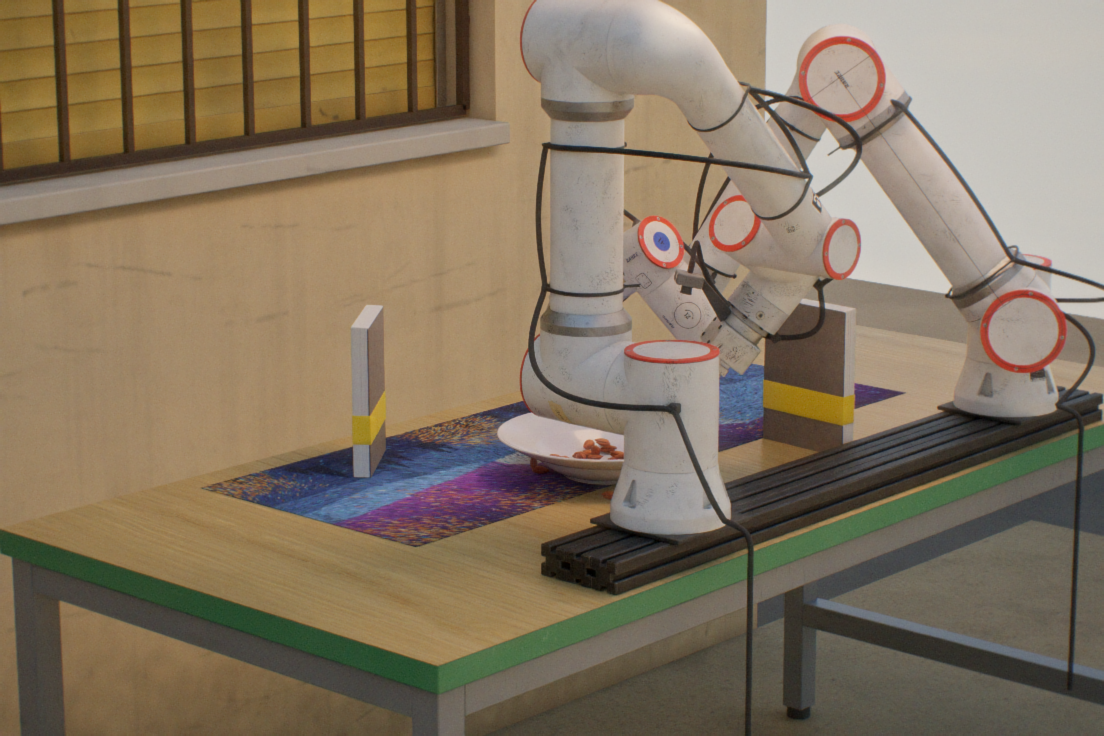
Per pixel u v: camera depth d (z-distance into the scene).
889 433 3.698
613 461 3.488
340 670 3.014
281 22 4.243
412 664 2.916
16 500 3.834
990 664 4.443
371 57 4.401
